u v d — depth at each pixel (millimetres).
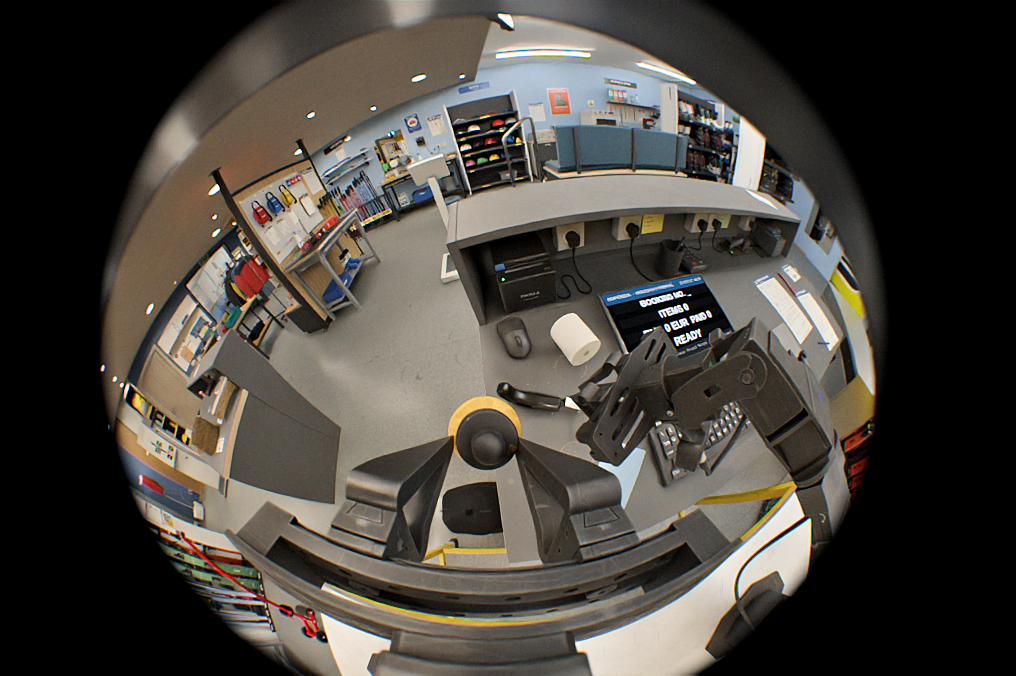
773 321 330
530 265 511
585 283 587
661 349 202
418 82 1766
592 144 1247
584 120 2991
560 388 427
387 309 2202
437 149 3508
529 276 495
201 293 3656
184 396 1299
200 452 456
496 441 97
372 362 1788
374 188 3863
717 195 375
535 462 89
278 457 792
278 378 986
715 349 120
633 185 439
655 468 283
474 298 502
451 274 2167
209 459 433
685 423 114
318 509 1009
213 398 776
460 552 690
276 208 1428
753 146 695
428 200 4354
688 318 407
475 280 545
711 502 384
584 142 1239
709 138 1720
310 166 1947
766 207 318
